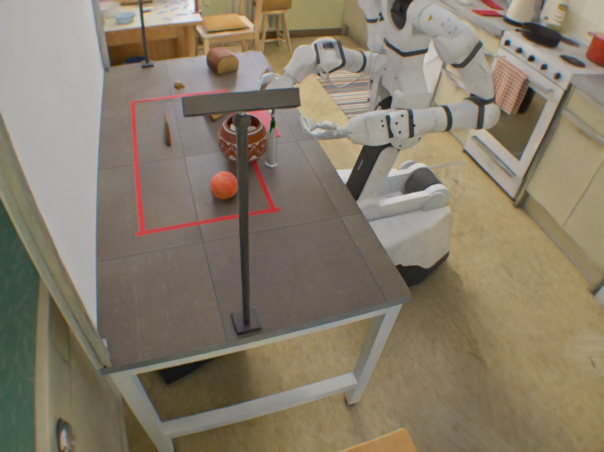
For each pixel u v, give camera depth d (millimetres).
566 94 2060
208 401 1588
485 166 2743
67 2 1111
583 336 1915
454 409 1633
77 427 885
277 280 1111
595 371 1776
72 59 1142
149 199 1289
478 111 1282
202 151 1484
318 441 1514
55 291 685
